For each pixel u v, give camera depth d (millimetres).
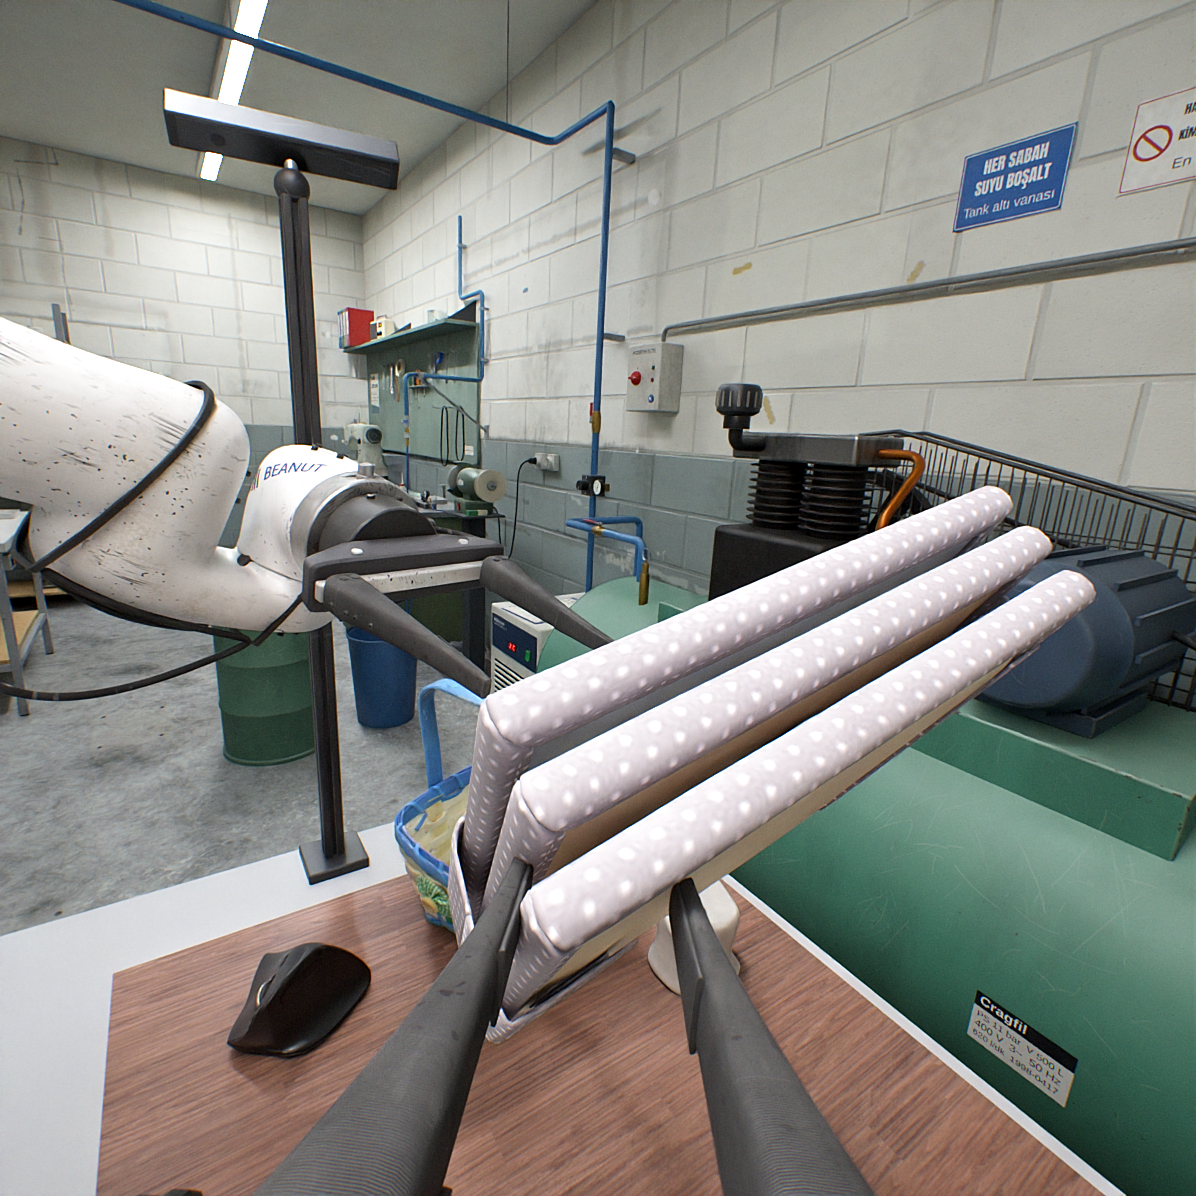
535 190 2815
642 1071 476
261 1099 443
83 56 2870
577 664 142
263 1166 404
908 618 173
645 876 116
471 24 2511
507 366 3199
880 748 169
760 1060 80
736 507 2026
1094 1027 716
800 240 1737
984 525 213
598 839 161
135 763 2344
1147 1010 687
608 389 2520
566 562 2916
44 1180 392
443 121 3322
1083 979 732
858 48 1552
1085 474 1259
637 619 1567
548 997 177
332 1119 64
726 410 1207
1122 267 1181
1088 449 1250
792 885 1049
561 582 2971
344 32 2602
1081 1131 733
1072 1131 743
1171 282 1126
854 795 994
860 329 1618
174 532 330
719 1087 81
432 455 4113
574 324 2670
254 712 2317
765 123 1790
